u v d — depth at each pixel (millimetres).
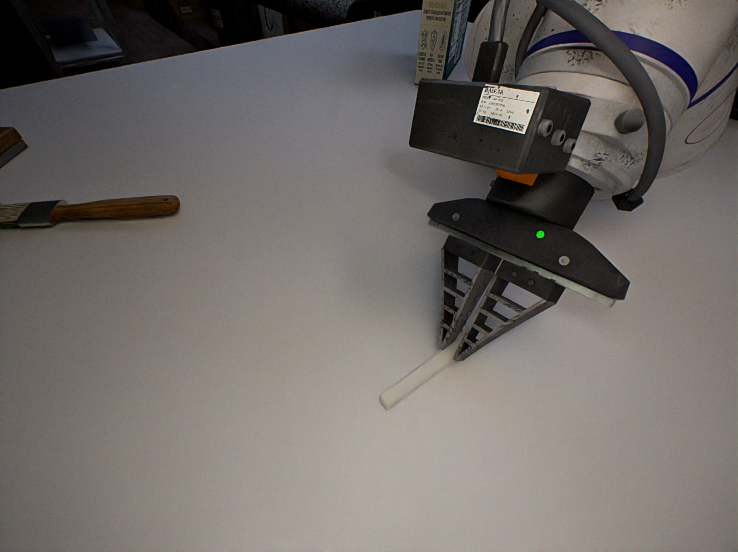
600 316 293
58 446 221
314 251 344
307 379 253
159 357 264
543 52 196
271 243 352
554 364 262
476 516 198
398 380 253
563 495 205
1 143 443
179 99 599
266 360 263
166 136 506
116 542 188
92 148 481
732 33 180
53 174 435
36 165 450
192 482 208
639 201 213
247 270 326
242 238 357
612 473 213
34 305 297
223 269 327
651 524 196
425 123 165
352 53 782
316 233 363
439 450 221
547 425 232
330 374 256
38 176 432
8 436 225
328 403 241
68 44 2920
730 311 298
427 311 295
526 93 126
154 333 279
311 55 770
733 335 281
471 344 240
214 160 461
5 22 2531
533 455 219
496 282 232
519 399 244
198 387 248
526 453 220
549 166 148
